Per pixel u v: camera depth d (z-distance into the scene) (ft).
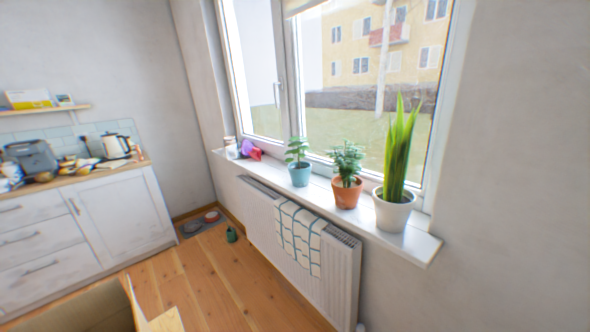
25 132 5.078
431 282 2.400
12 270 4.448
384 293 3.018
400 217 2.158
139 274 5.697
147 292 5.164
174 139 7.206
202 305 4.760
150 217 5.925
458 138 1.805
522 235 1.672
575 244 1.469
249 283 5.213
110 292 1.657
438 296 2.385
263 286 5.109
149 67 6.300
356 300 3.310
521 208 1.629
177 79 6.832
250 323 4.330
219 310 4.627
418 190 2.602
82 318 1.567
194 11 5.086
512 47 1.424
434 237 2.181
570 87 1.293
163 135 6.968
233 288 5.112
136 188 5.538
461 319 2.259
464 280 2.115
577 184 1.384
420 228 2.324
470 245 1.979
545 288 1.660
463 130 1.762
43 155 4.804
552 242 1.554
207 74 5.627
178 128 7.202
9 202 4.192
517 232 1.690
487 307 2.025
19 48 4.744
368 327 3.535
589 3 1.164
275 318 4.390
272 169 4.237
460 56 1.890
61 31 5.067
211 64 5.241
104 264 5.476
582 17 1.193
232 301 4.802
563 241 1.509
